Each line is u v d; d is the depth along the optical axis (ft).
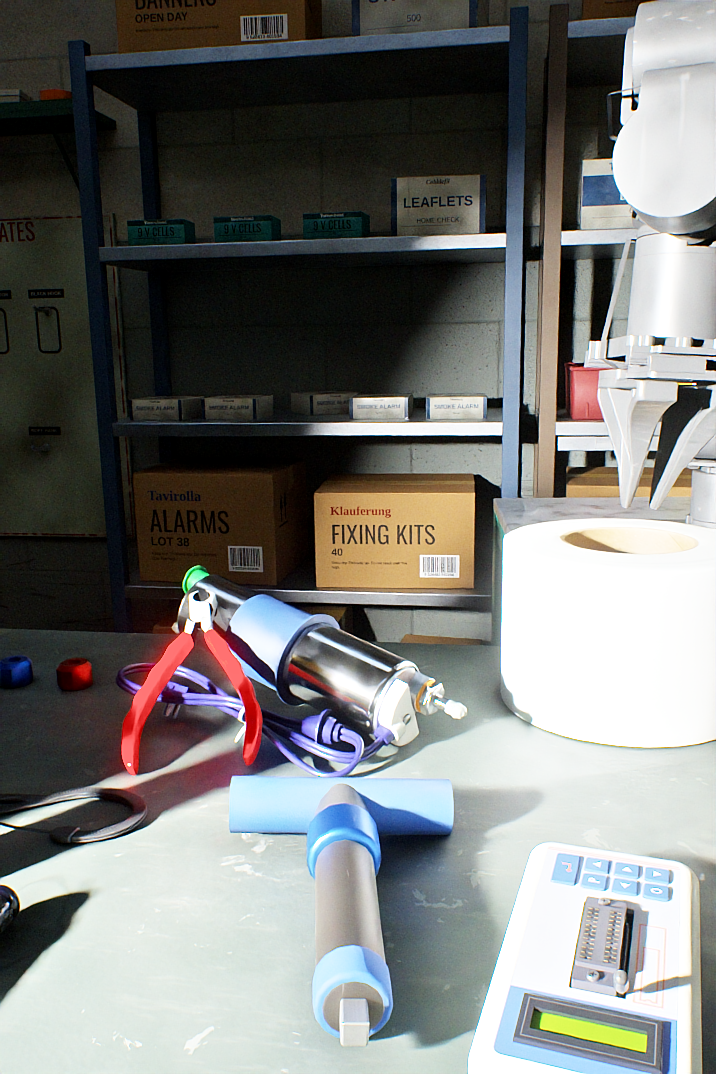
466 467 7.860
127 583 7.223
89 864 1.404
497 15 7.056
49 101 6.949
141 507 7.157
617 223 6.223
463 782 1.640
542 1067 0.883
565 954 1.043
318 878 1.232
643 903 1.133
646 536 2.029
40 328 8.101
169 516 7.128
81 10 7.525
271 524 6.983
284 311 7.810
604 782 1.632
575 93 7.092
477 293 7.531
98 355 6.785
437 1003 1.101
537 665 1.833
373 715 1.728
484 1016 0.957
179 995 1.121
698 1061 0.898
